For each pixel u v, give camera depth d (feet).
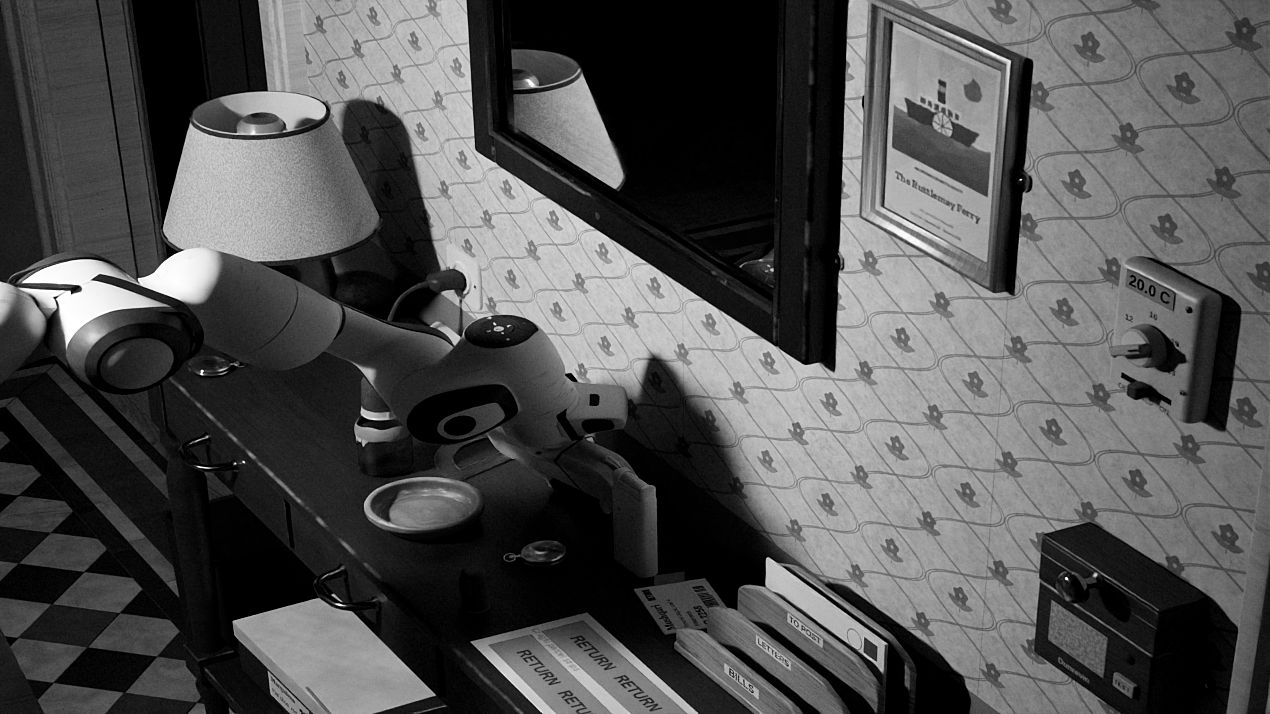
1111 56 6.981
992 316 7.835
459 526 9.840
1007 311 7.760
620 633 9.305
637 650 9.207
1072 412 7.642
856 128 8.144
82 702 13.172
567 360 10.482
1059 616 7.720
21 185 15.969
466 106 10.536
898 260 8.177
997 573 8.262
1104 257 7.280
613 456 9.723
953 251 7.844
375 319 9.589
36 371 16.410
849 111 8.148
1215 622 7.379
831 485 8.984
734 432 9.464
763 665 8.941
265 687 12.163
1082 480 7.708
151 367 8.510
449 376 9.401
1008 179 7.500
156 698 13.198
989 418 8.022
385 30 10.981
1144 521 7.511
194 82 17.260
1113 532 7.658
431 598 9.521
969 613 8.482
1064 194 7.345
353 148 11.692
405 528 9.800
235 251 10.733
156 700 13.182
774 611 9.005
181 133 17.808
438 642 9.325
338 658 11.921
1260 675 7.158
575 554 9.787
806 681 8.718
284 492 10.267
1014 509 8.064
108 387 8.524
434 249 11.275
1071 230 7.369
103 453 15.462
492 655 9.177
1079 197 7.291
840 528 9.025
